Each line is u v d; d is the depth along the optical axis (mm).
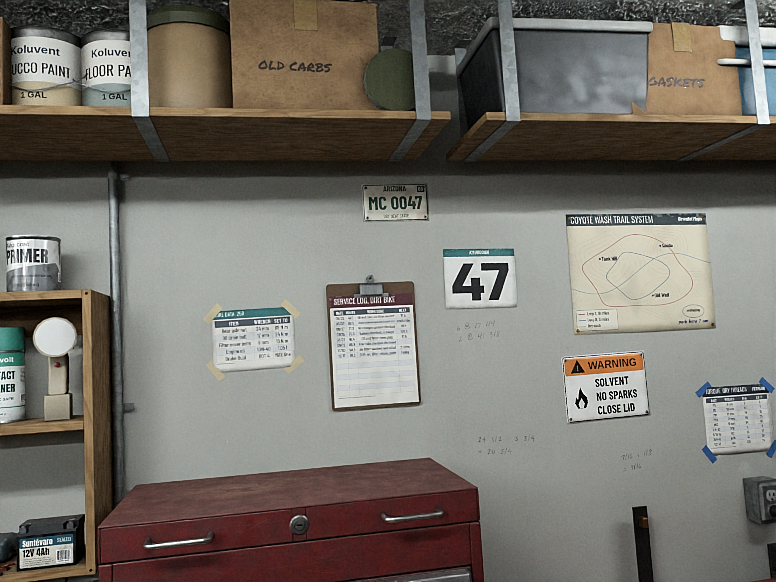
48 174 1573
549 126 1481
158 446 1561
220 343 1610
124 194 1603
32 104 1307
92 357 1370
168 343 1589
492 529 1698
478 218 1774
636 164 1884
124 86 1349
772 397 1895
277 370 1632
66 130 1330
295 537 1141
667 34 1551
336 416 1649
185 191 1632
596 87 1499
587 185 1847
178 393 1582
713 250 1905
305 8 1386
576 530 1742
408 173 1749
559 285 1801
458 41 1726
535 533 1719
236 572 1117
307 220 1684
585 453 1768
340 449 1643
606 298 1823
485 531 1694
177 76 1334
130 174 1610
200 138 1427
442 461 1690
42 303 1452
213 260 1628
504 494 1713
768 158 1884
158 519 1108
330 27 1395
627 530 1770
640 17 1647
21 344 1443
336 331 1662
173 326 1595
